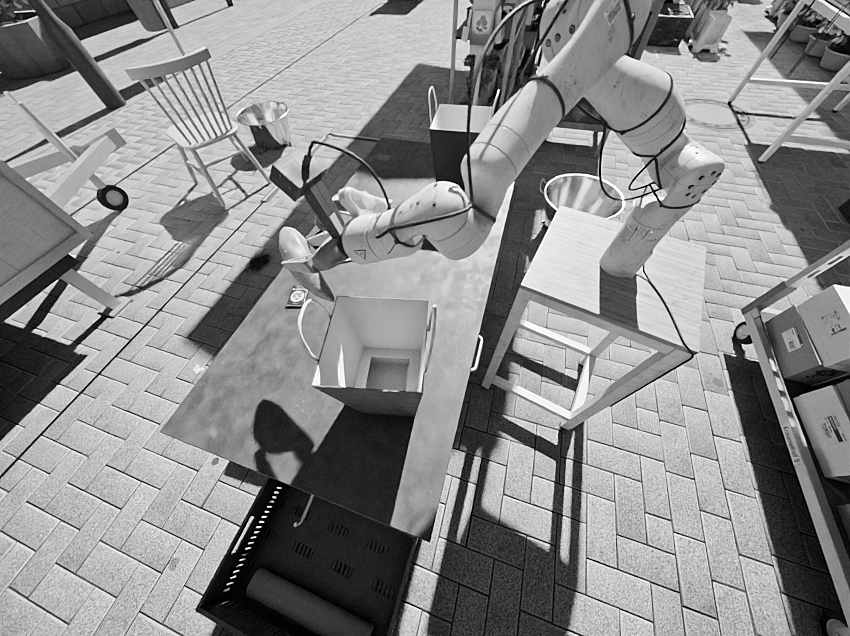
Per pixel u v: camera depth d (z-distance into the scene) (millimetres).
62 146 2061
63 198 1895
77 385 1610
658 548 1140
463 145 937
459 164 998
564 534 1171
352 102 3491
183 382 1595
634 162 2580
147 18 3883
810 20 3799
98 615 1093
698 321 743
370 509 576
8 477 1367
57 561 1186
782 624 1014
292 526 1211
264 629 956
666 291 798
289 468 622
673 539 1154
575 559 1128
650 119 468
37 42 4216
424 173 1211
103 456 1401
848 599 907
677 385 1483
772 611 1032
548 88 343
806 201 2211
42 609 1112
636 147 530
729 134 2775
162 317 1842
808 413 1162
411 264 932
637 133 494
